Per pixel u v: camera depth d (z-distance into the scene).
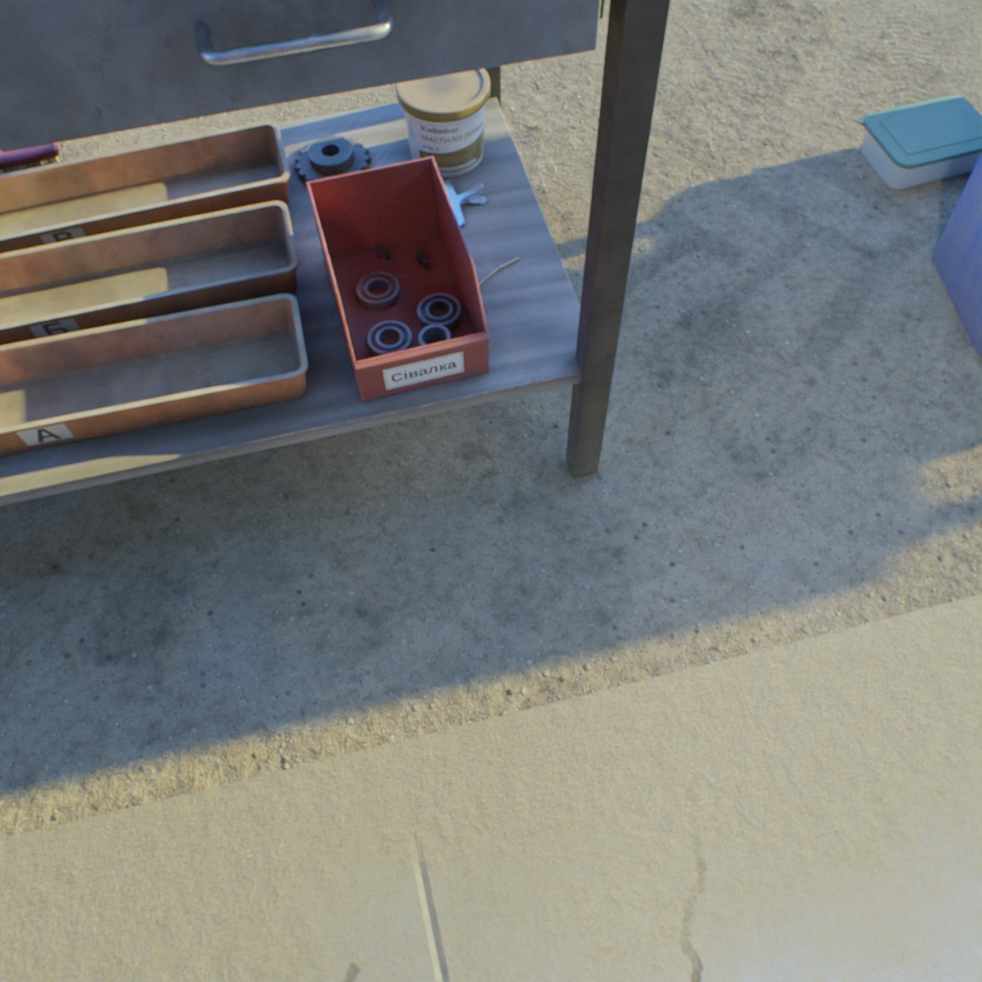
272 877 0.992
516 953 0.950
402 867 0.995
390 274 1.118
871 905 0.968
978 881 0.978
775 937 0.954
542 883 0.985
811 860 0.992
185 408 1.008
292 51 0.593
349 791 1.038
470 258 0.984
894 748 1.052
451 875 0.990
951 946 0.946
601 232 0.867
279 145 1.190
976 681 1.091
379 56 0.654
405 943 0.958
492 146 1.264
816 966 0.940
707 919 0.964
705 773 1.042
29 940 0.962
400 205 1.113
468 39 0.660
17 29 0.577
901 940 0.950
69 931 0.966
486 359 1.042
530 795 1.032
